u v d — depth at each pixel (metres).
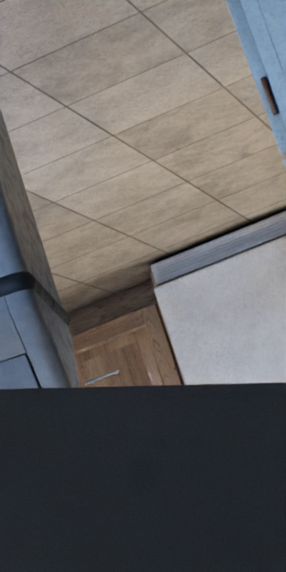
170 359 4.940
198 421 0.073
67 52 2.946
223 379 4.655
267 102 1.659
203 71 3.293
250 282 4.665
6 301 2.159
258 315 4.642
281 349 4.602
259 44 1.644
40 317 2.179
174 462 0.068
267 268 4.652
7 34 2.773
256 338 4.635
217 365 4.668
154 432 0.071
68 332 2.467
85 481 0.066
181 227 4.551
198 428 0.072
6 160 2.406
